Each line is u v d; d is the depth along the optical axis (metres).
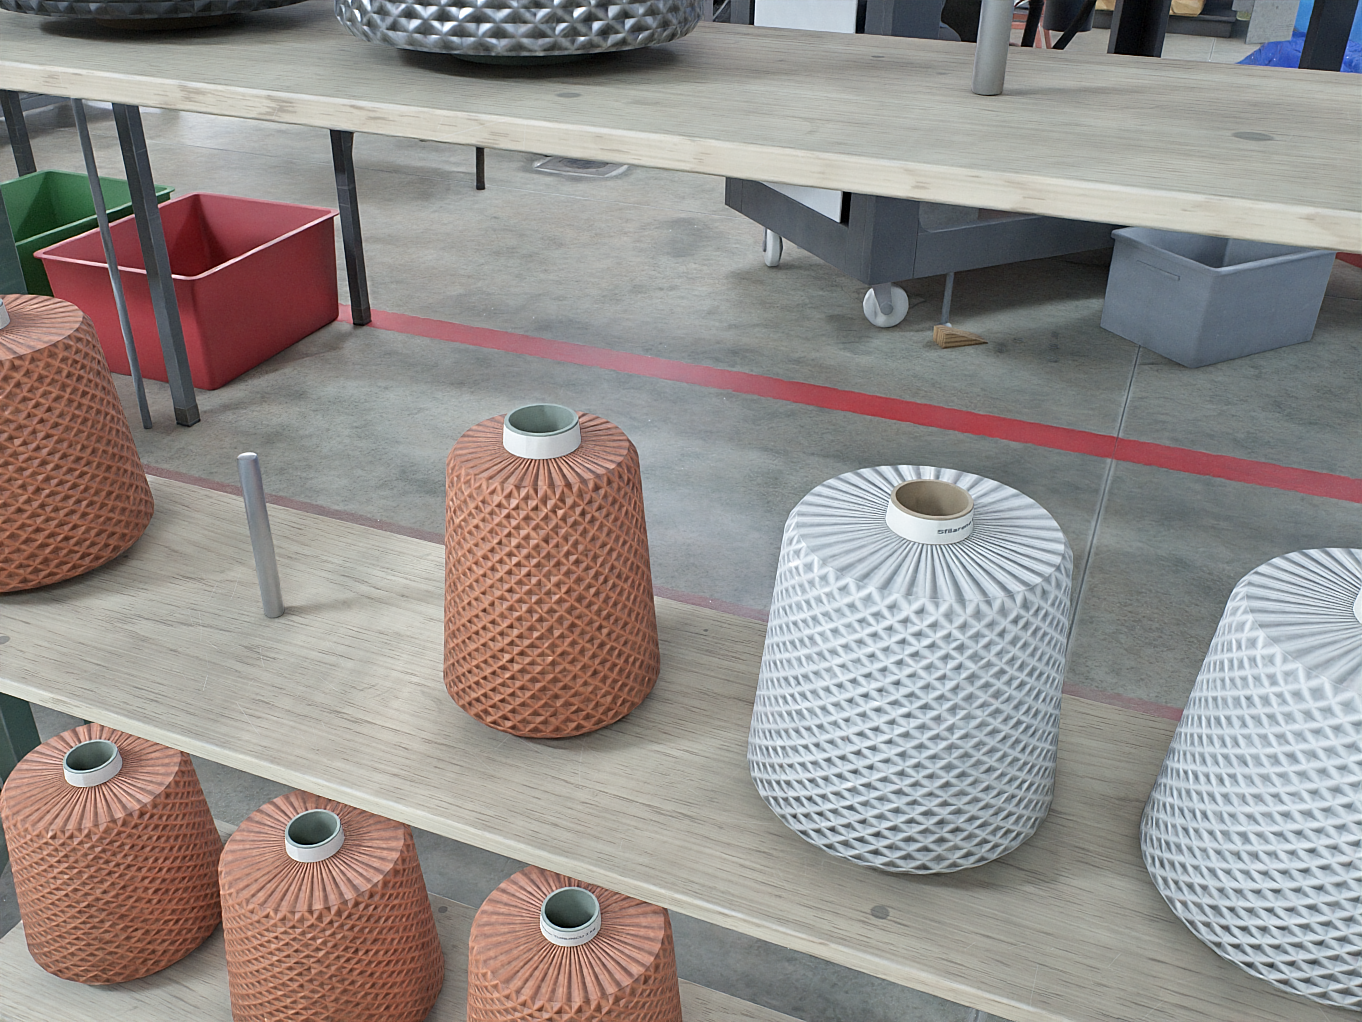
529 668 0.642
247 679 0.722
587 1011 0.764
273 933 0.826
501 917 0.819
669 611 0.788
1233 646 0.521
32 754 0.950
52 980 0.959
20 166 2.970
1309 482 2.220
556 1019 0.763
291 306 2.660
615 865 0.602
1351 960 0.507
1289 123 0.444
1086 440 2.353
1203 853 0.540
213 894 0.979
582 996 0.767
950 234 2.710
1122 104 0.467
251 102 0.472
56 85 0.504
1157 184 0.371
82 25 0.585
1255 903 0.522
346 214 2.678
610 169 3.974
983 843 0.578
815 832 0.591
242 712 0.697
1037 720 0.566
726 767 0.663
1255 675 0.505
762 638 0.765
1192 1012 0.533
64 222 3.034
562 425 0.653
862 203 2.629
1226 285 2.582
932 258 2.718
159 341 2.465
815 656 0.560
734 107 0.453
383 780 0.651
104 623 0.768
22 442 0.744
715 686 0.723
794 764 0.588
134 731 0.693
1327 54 2.956
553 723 0.656
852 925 0.572
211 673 0.727
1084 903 0.585
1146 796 0.648
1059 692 0.584
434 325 2.807
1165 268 2.655
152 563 0.828
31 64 0.505
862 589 0.534
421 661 0.740
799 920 0.574
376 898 0.842
